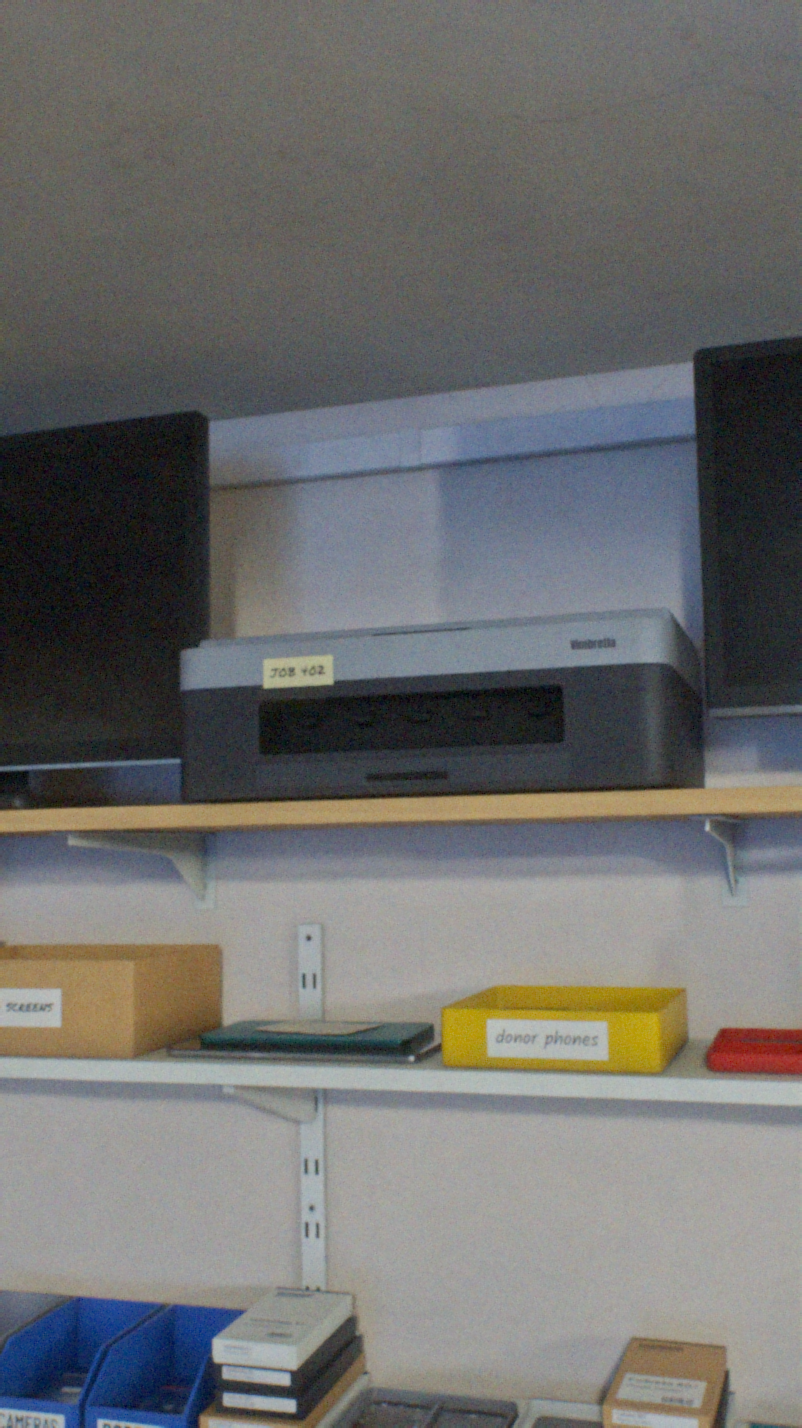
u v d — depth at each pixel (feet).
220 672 3.809
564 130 3.094
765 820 4.393
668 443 4.586
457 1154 4.599
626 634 3.476
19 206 3.406
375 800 3.657
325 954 4.802
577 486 4.675
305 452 4.915
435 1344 4.567
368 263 3.768
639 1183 4.413
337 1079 3.894
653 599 4.563
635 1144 4.427
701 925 4.424
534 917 4.590
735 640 3.641
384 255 3.720
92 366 4.523
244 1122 4.838
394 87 2.906
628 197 3.419
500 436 4.698
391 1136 4.673
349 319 4.162
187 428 4.215
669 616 3.618
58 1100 5.066
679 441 4.566
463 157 3.204
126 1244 4.934
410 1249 4.620
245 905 4.910
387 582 4.854
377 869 4.772
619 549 4.612
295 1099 4.544
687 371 4.596
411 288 3.941
